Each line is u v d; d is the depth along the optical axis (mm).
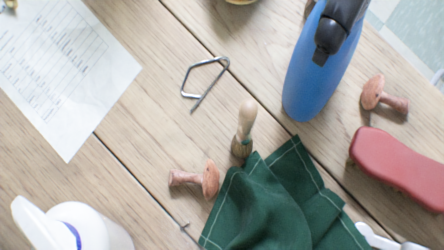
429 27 1691
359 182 701
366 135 667
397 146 666
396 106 702
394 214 695
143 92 714
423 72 1668
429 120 715
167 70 720
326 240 686
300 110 639
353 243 684
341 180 701
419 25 1691
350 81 722
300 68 579
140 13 732
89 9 731
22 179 694
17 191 692
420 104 718
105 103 711
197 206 692
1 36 723
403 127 713
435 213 689
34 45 722
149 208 691
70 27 727
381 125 713
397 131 712
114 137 704
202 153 703
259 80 720
